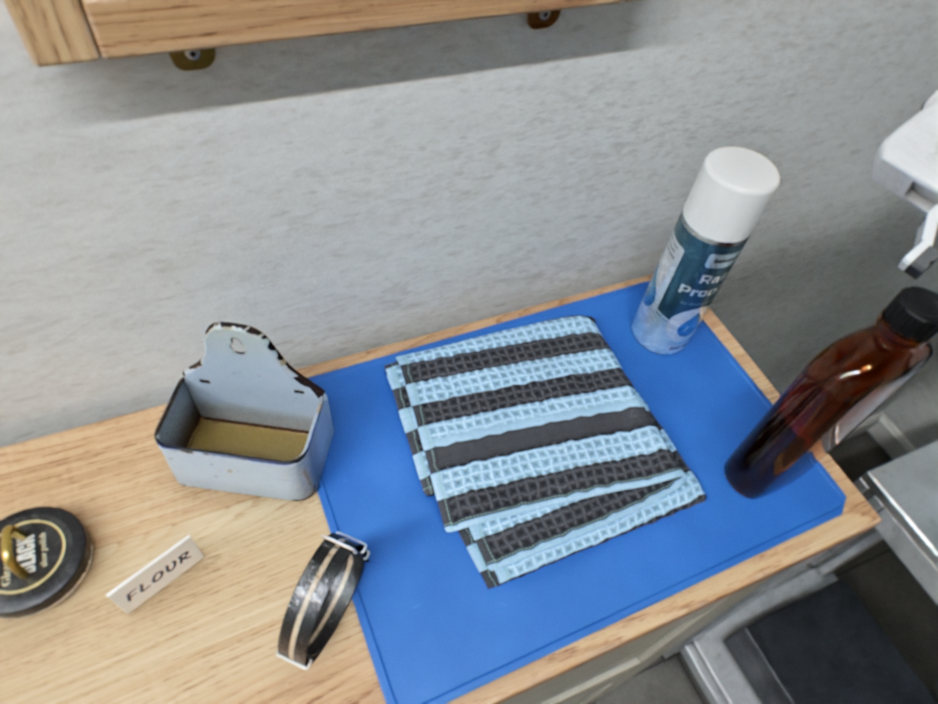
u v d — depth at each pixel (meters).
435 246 0.555
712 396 0.603
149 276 0.460
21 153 0.362
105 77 0.349
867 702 1.139
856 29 0.557
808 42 0.545
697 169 0.618
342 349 0.612
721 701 1.221
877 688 1.155
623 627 0.470
